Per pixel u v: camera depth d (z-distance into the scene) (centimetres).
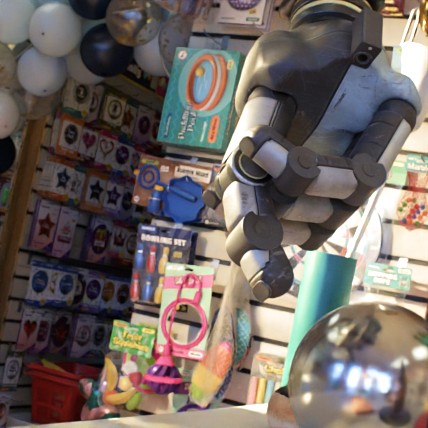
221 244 274.7
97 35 330.5
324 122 58.3
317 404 57.2
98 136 429.5
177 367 274.4
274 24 278.7
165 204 272.3
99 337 458.2
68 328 437.6
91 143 425.9
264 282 50.1
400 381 55.6
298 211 53.8
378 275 239.6
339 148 60.4
